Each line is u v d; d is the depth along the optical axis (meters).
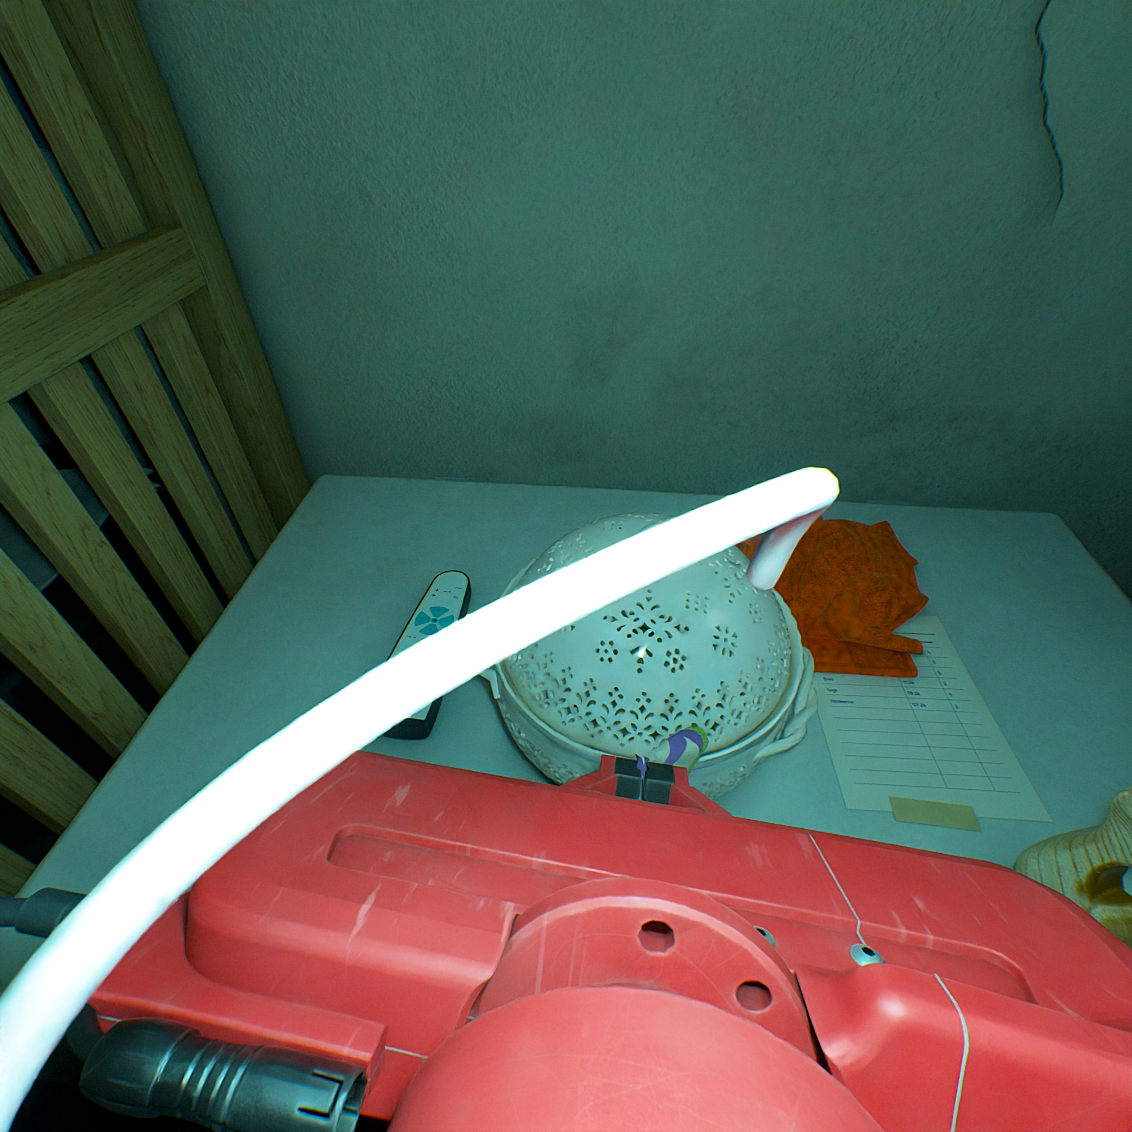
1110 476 0.788
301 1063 0.096
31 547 0.737
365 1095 0.100
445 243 0.691
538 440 0.856
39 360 0.501
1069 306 0.658
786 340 0.718
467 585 0.621
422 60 0.582
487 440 0.870
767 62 0.554
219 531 0.781
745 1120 0.064
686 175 0.620
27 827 0.643
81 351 0.538
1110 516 0.828
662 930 0.120
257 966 0.108
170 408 0.681
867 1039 0.094
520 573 0.474
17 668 0.591
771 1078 0.069
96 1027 0.103
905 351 0.714
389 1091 0.107
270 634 0.603
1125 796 0.311
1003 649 0.570
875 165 0.593
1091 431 0.747
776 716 0.373
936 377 0.727
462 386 0.814
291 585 0.655
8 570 0.514
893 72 0.551
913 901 0.135
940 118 0.564
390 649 0.586
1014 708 0.522
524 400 0.819
